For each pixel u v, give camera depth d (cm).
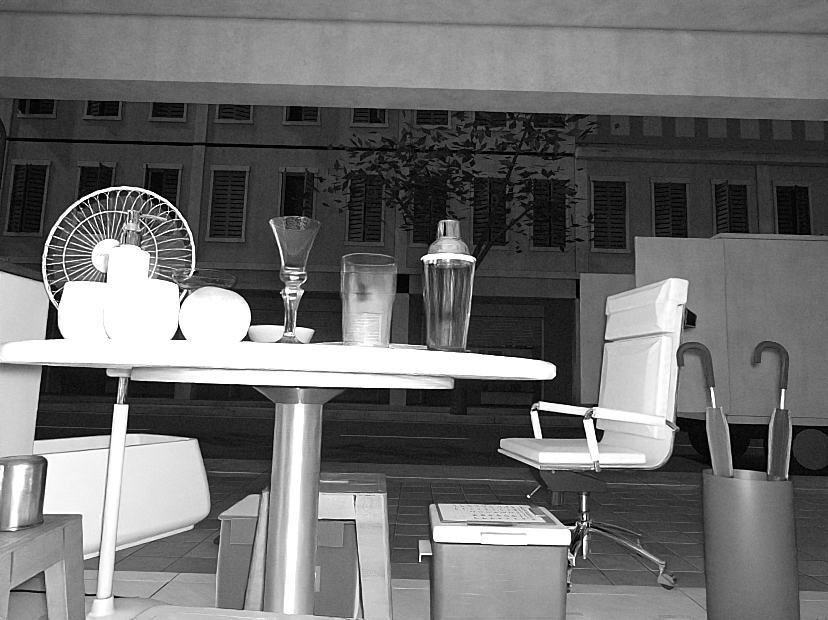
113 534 157.3
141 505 230.5
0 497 86.7
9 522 86.6
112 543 157.0
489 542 145.7
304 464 85.5
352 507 123.9
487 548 148.4
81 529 97.7
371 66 401.8
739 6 378.9
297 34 404.8
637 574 215.1
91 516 211.4
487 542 145.7
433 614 149.2
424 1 382.9
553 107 422.4
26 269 173.7
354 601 159.3
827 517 324.6
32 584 187.7
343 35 404.7
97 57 402.3
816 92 400.0
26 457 91.6
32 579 192.3
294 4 389.8
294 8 394.0
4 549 78.1
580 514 223.7
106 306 65.1
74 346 53.6
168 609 59.6
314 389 83.7
